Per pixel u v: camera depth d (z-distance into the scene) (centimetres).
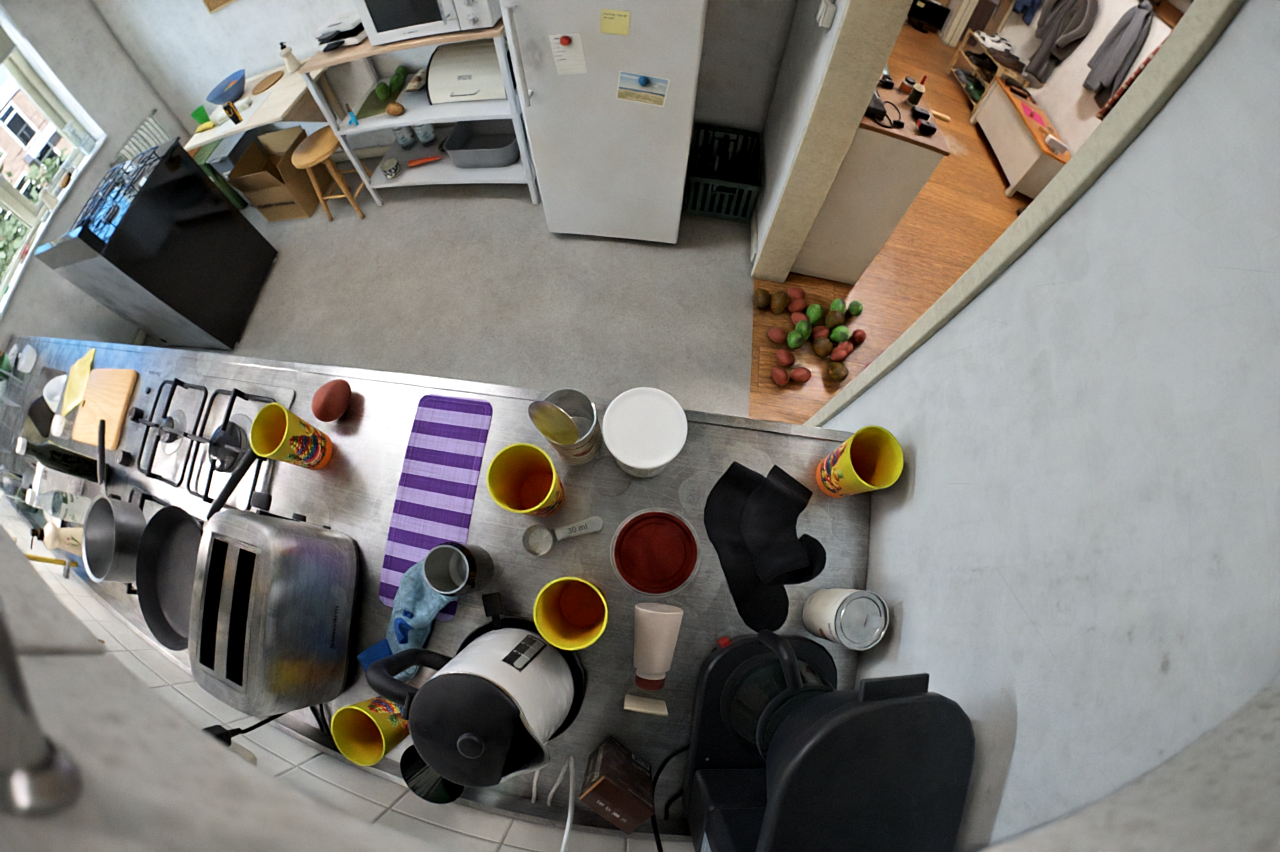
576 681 52.6
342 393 61.9
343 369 67.1
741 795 38.9
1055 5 127.9
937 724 23.6
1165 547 15.2
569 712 51.3
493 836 38.6
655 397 54.6
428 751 32.0
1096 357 23.4
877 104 102.7
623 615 56.9
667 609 53.5
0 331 68.9
